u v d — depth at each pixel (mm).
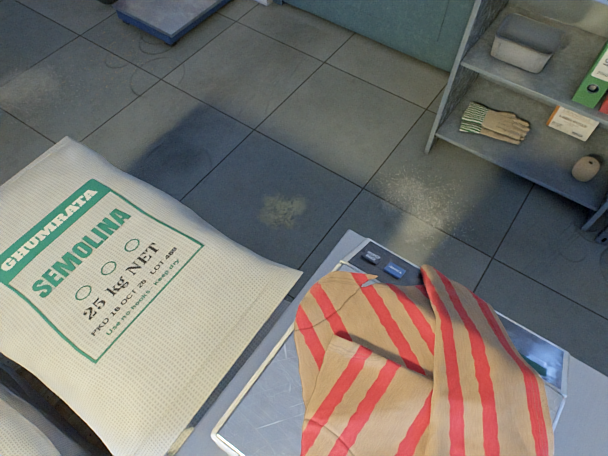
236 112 2126
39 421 945
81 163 1076
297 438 519
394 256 716
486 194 1900
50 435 932
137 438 804
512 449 509
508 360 563
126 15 2379
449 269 1717
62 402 1337
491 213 1851
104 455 1166
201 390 858
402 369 548
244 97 2178
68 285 900
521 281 1695
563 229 1816
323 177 1935
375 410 524
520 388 545
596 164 1739
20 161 1958
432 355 568
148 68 2275
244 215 1830
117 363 827
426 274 675
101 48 2348
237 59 2319
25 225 970
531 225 1824
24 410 948
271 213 1837
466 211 1854
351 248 770
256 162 1973
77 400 829
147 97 2169
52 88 2191
